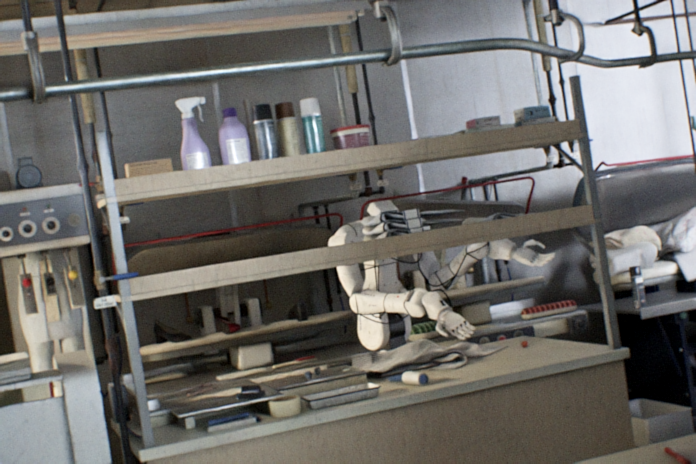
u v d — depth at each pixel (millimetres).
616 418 3808
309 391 3822
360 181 6808
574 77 3804
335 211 6750
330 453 3480
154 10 4686
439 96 6996
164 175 3347
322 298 6702
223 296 6044
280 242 5884
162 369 5871
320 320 5728
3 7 5539
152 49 6435
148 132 6409
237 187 3558
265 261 3436
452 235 3638
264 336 5627
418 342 4304
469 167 7043
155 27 4589
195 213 6478
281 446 3431
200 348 5512
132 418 3926
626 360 6913
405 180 6902
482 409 3650
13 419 3193
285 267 3455
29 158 5635
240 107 6587
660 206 6617
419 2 6977
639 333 6728
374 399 3547
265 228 6607
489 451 3653
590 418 3776
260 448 3410
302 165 3485
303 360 5549
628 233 6142
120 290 3293
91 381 3229
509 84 7155
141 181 3324
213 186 3393
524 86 7188
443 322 4427
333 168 3517
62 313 5346
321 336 6691
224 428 3428
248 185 3534
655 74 7505
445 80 7013
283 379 3972
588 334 7267
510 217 3709
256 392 3645
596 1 7382
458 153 3656
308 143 3599
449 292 6084
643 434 6001
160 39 4890
